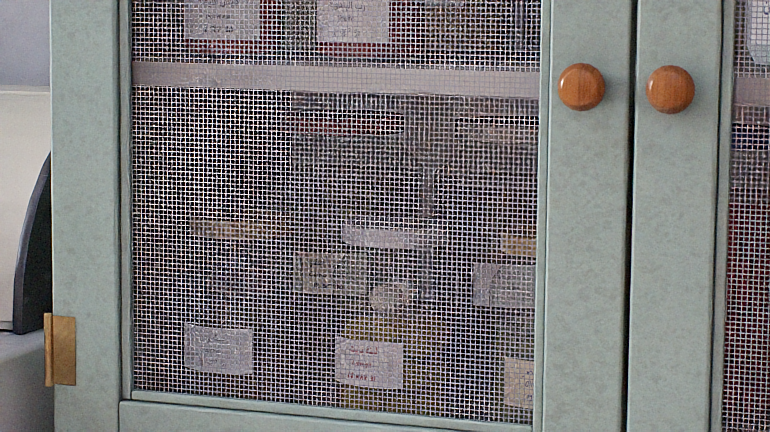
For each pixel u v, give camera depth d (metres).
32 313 1.554
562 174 1.289
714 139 1.252
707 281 1.264
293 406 1.382
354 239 1.480
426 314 1.347
